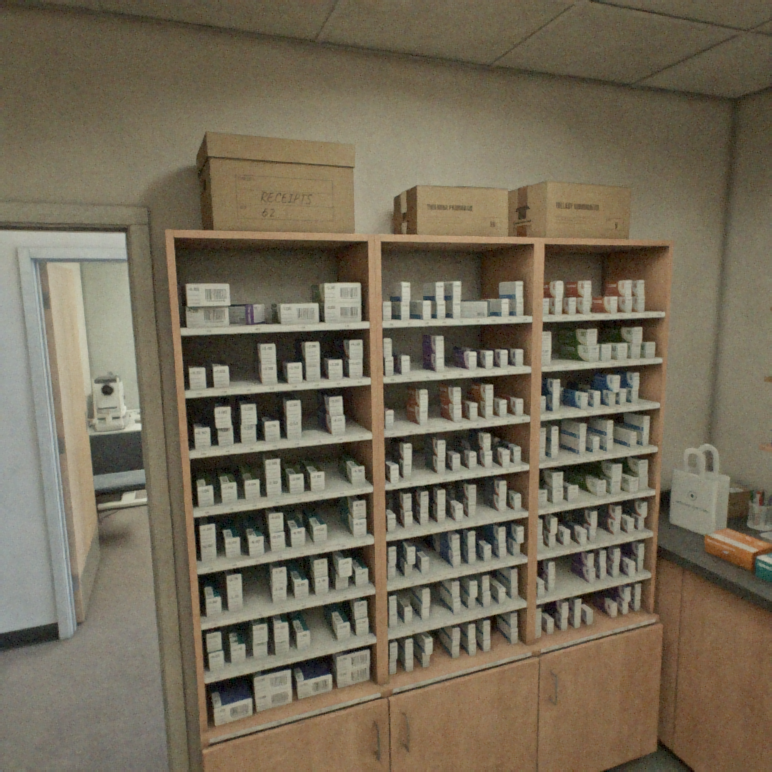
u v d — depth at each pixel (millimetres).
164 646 1869
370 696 1758
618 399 2031
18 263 2888
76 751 2395
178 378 1469
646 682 2143
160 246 1716
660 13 1641
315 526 1682
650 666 2139
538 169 2128
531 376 1846
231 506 1563
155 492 1793
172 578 1845
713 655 2005
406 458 1754
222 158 1454
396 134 1922
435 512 1837
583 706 2047
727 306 2501
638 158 2278
